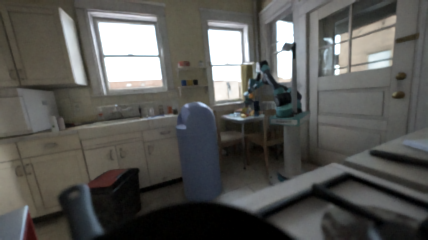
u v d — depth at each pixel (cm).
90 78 193.8
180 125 165.9
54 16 151.7
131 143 166.6
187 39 234.8
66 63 158.9
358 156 38.5
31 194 141.0
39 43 150.3
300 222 23.5
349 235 20.7
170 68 228.3
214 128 159.5
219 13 247.2
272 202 27.0
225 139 210.9
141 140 170.3
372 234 18.9
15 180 136.4
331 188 30.5
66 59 158.5
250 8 269.1
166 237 17.8
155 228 17.7
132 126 164.1
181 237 18.0
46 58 153.4
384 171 31.2
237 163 237.5
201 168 151.4
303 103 212.5
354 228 21.6
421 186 26.7
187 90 243.2
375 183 29.0
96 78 196.1
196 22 237.1
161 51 224.0
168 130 179.9
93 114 199.9
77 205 19.5
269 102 257.1
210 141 153.3
